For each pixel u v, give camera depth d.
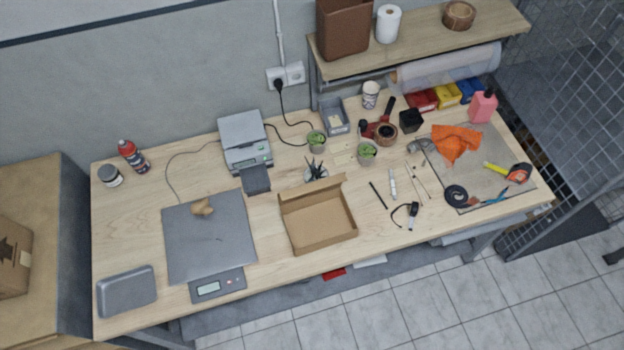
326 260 1.433
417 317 2.183
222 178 1.613
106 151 1.661
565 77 1.843
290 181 1.599
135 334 1.513
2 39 1.134
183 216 1.484
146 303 1.342
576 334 2.122
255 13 1.310
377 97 1.706
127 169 1.645
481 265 2.319
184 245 1.427
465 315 2.182
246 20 1.322
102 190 1.598
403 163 1.630
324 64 1.339
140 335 1.546
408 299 2.232
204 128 1.723
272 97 1.684
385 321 2.176
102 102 1.435
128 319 1.346
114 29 1.210
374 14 1.465
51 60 1.235
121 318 1.348
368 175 1.605
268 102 1.703
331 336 2.144
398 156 1.647
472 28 1.411
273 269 1.421
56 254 1.341
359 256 1.437
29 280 1.299
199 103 1.585
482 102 1.613
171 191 1.589
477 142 1.668
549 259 2.328
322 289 2.073
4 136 1.433
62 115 1.431
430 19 1.439
